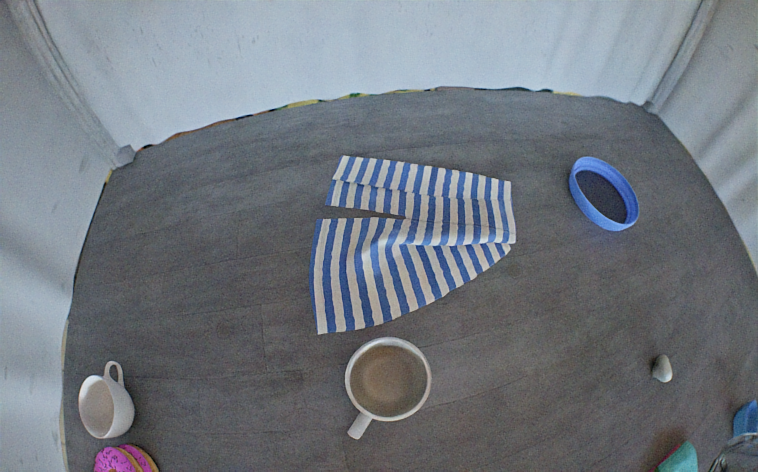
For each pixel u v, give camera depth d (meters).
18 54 0.176
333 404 0.327
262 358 0.354
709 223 0.471
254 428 0.305
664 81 0.617
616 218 0.465
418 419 0.317
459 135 0.569
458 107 0.622
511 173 0.518
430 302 0.393
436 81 0.652
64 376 0.295
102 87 0.407
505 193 0.485
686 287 0.384
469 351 0.359
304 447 0.297
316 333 0.373
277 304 0.393
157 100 0.508
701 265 0.408
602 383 0.319
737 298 0.352
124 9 0.293
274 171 0.519
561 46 0.575
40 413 0.211
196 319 0.376
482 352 0.358
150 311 0.378
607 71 0.634
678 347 0.326
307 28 0.476
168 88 0.487
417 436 0.306
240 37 0.451
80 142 0.434
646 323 0.358
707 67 0.424
